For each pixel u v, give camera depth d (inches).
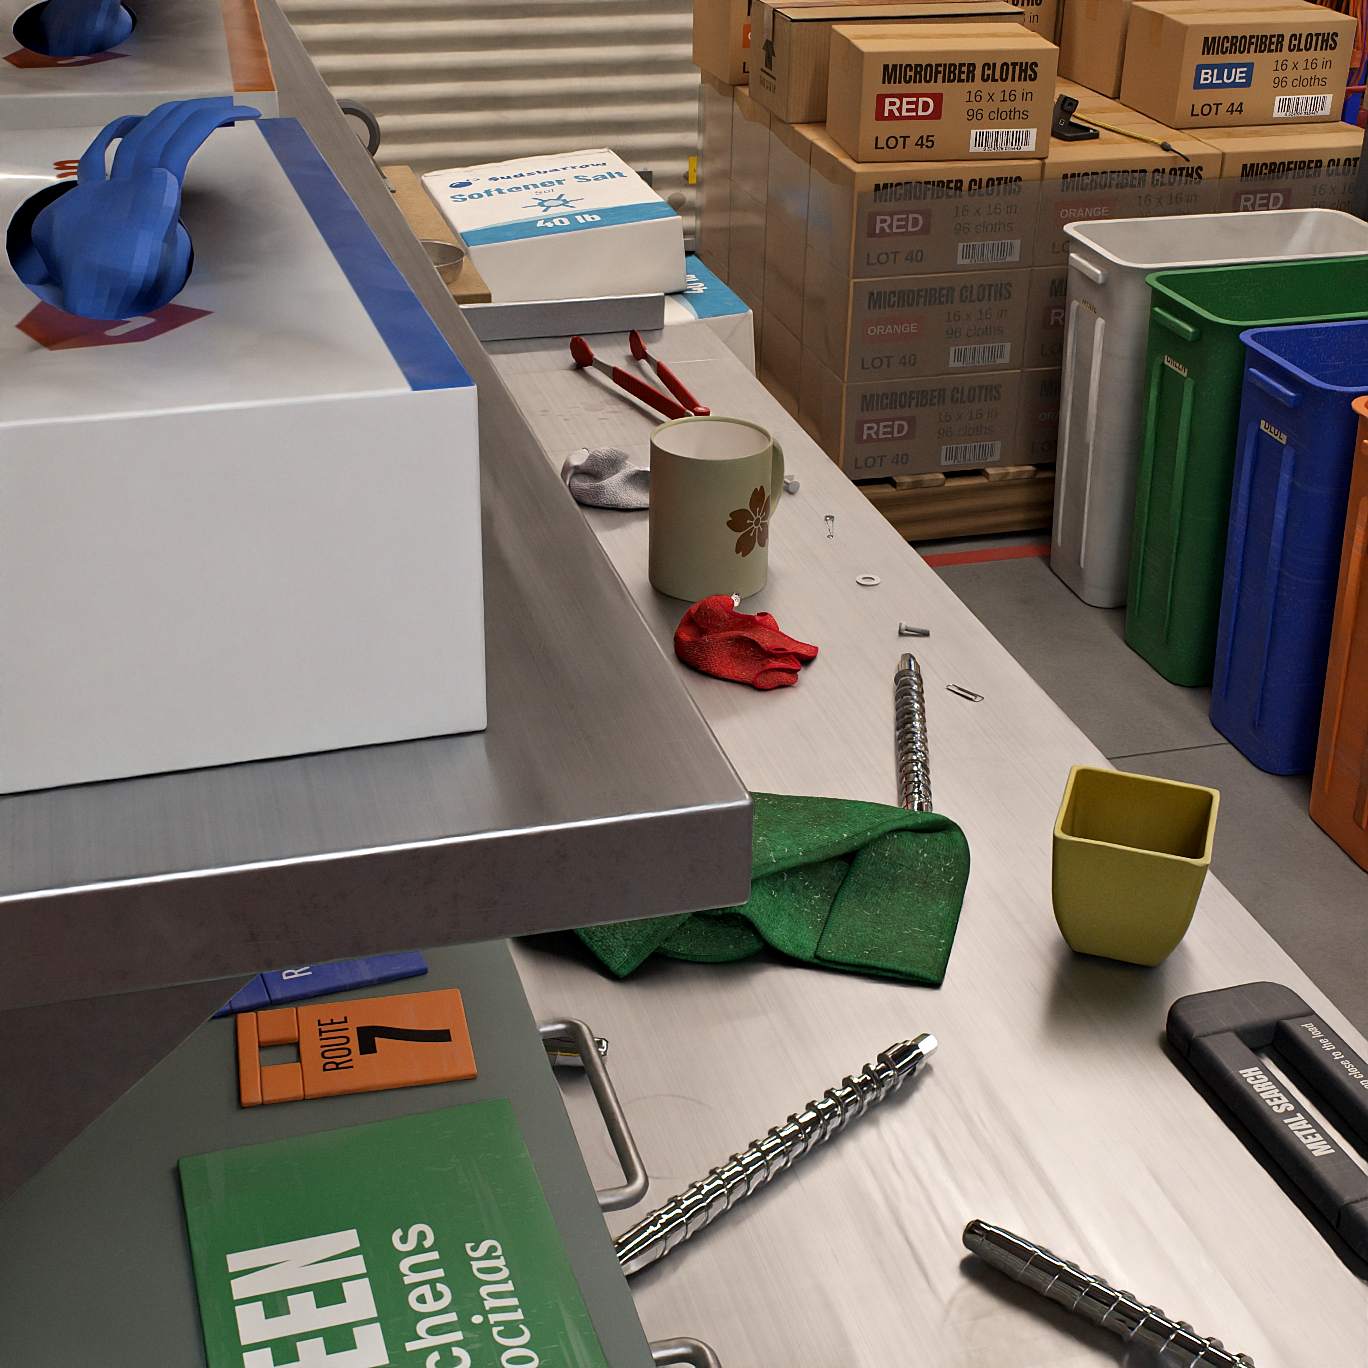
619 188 152.01
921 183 139.73
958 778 54.93
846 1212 40.01
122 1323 23.92
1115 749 125.64
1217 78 149.55
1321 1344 37.22
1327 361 121.17
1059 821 46.26
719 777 15.79
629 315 87.75
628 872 15.51
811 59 148.28
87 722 15.29
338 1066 27.94
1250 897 111.42
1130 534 140.62
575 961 47.21
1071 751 56.35
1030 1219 39.93
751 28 155.41
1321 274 132.27
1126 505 139.38
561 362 84.40
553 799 15.46
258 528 15.01
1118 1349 37.00
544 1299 24.20
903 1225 39.72
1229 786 121.93
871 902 49.00
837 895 49.07
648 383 82.32
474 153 208.98
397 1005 29.19
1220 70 149.32
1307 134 150.04
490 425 22.45
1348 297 133.58
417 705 16.07
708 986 46.45
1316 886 112.51
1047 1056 44.44
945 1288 38.25
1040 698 59.07
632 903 15.65
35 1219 25.41
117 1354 23.50
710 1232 39.45
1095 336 135.95
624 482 70.88
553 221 145.19
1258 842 116.42
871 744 56.49
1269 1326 37.58
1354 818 113.45
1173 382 127.09
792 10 149.27
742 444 65.43
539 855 15.22
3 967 14.43
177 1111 27.26
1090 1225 39.82
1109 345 134.69
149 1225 25.35
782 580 65.90
